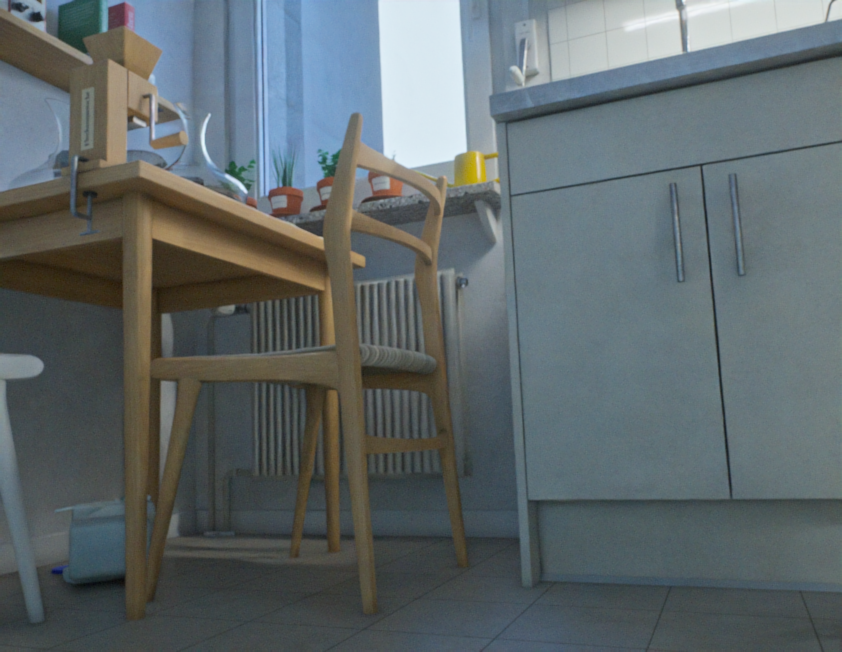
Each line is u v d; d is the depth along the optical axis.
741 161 1.241
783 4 1.779
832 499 1.199
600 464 1.282
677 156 1.282
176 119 2.172
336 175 1.283
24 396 1.783
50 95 1.930
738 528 1.248
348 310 1.248
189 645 1.033
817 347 1.171
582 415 1.302
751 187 1.231
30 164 1.855
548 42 2.010
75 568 1.422
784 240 1.204
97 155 1.259
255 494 2.230
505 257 1.385
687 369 1.242
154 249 1.656
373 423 1.964
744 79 1.252
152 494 2.019
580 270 1.328
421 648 0.972
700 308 1.243
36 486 1.792
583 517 1.348
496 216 2.019
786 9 1.776
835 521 1.194
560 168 1.360
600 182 1.330
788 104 1.221
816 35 1.178
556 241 1.350
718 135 1.259
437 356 1.577
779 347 1.191
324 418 1.830
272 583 1.445
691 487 1.222
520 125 1.399
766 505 1.235
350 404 1.224
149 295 1.270
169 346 2.260
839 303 1.165
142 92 1.341
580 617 1.093
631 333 1.283
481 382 1.990
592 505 1.344
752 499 1.244
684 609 1.114
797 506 1.217
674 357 1.252
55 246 1.347
